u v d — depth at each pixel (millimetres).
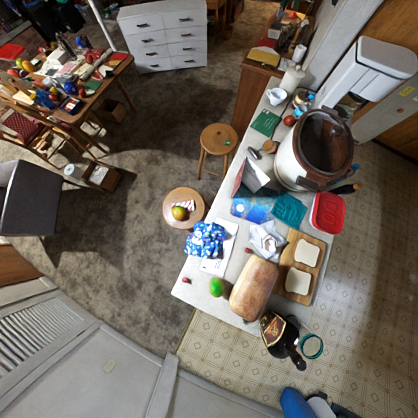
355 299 1270
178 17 1469
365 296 1271
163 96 1972
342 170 445
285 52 969
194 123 1832
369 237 1422
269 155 678
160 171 1669
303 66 865
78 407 628
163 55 1882
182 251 1441
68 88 969
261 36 1029
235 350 1203
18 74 1141
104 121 1890
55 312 1085
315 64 667
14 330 786
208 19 2193
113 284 1369
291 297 510
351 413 1014
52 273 1394
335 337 1189
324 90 623
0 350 685
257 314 417
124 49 2347
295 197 624
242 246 578
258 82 1022
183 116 1867
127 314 1296
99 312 1299
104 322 1274
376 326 1188
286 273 524
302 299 506
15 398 576
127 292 1349
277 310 513
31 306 1000
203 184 1615
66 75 1066
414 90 964
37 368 679
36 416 561
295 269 523
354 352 1140
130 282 1373
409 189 1550
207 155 1645
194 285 545
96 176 1507
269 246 558
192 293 537
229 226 593
